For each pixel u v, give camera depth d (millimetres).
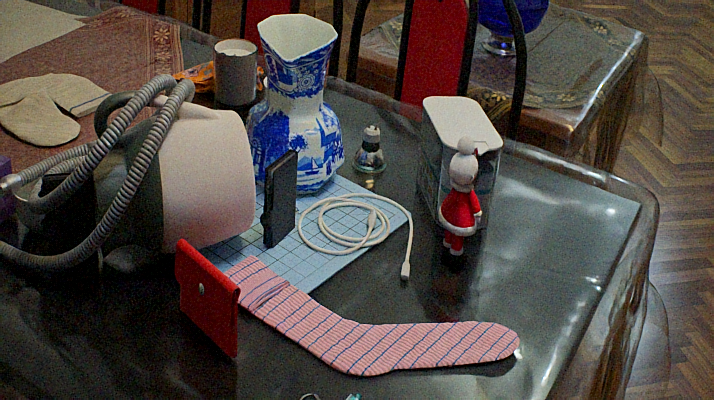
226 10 3280
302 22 1231
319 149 1190
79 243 1037
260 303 990
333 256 1099
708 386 2207
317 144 1187
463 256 1113
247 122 1232
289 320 976
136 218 979
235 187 1006
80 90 1432
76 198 1011
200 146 990
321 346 943
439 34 1743
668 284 2608
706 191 3177
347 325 979
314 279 1052
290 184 1103
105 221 939
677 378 2226
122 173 971
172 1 3000
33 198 991
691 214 3009
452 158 1068
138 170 932
